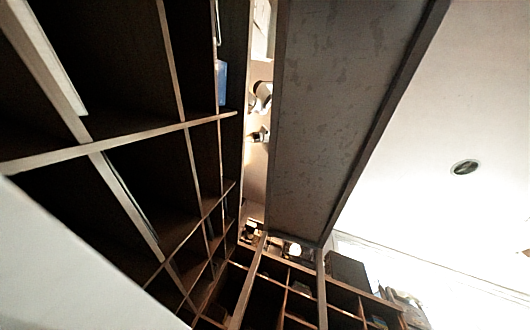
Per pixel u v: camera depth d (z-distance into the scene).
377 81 0.445
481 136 1.376
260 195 2.765
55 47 0.409
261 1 0.588
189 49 0.468
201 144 0.674
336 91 0.490
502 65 1.126
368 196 2.074
